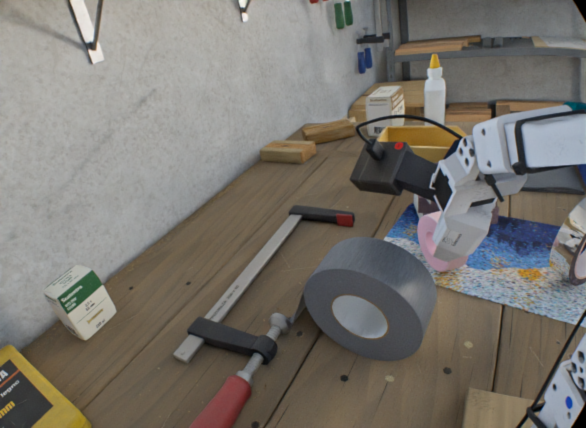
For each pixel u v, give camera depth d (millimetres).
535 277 346
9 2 408
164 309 458
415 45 1511
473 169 225
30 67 445
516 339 295
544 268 352
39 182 477
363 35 1414
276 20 894
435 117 714
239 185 745
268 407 308
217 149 769
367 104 772
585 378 129
